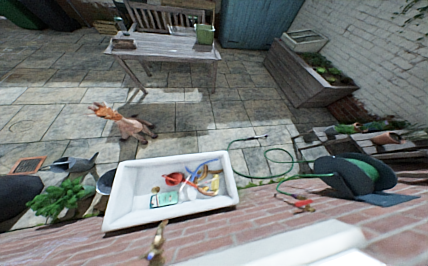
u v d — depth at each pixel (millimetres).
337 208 538
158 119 1607
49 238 653
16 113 1396
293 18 2658
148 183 825
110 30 2664
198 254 369
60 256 462
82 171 1138
